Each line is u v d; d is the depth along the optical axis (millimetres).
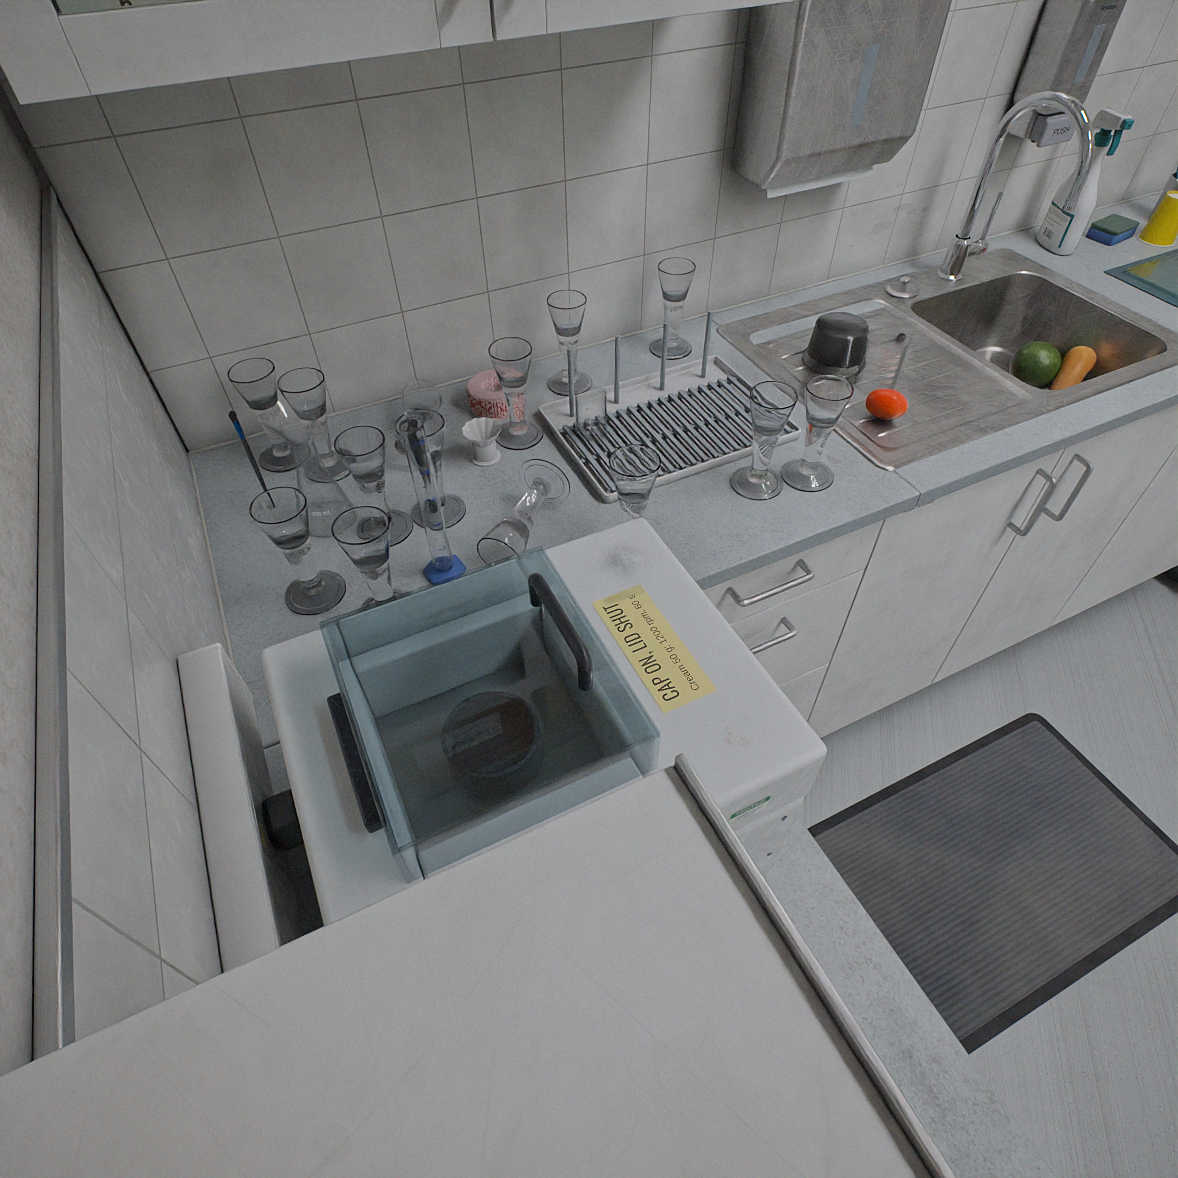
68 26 609
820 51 1099
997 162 1575
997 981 1494
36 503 517
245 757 629
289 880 620
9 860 331
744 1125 222
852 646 1461
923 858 1661
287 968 252
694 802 290
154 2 681
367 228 1109
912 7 1116
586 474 1153
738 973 249
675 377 1343
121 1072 233
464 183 1127
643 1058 233
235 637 962
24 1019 301
